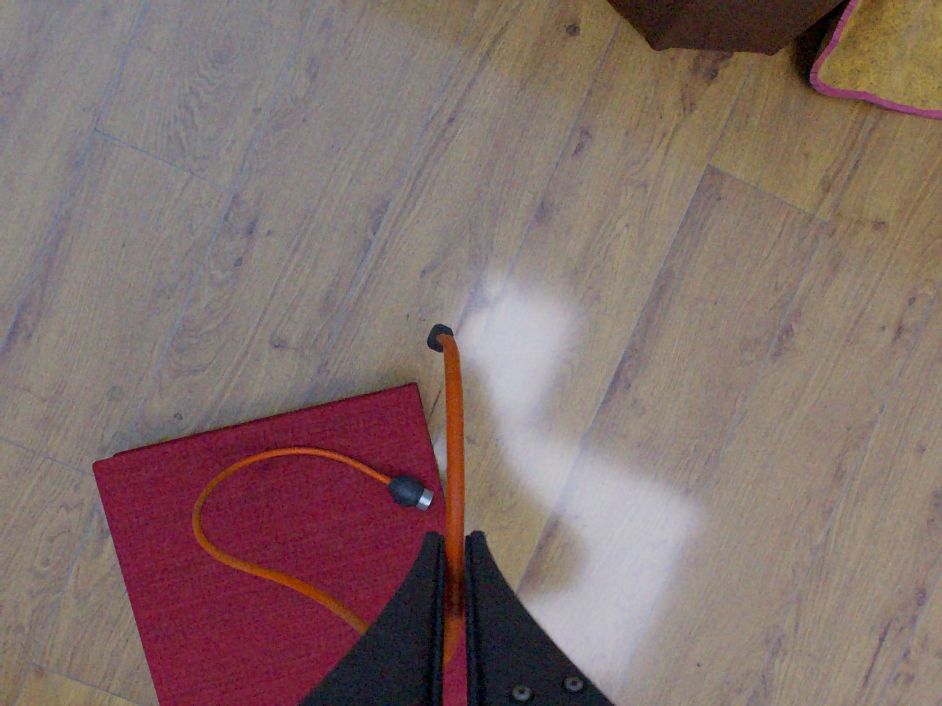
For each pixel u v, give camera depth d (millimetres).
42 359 396
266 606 386
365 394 408
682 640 435
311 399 409
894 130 424
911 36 410
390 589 392
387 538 390
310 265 404
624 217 415
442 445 416
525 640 107
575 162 411
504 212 410
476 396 416
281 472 382
